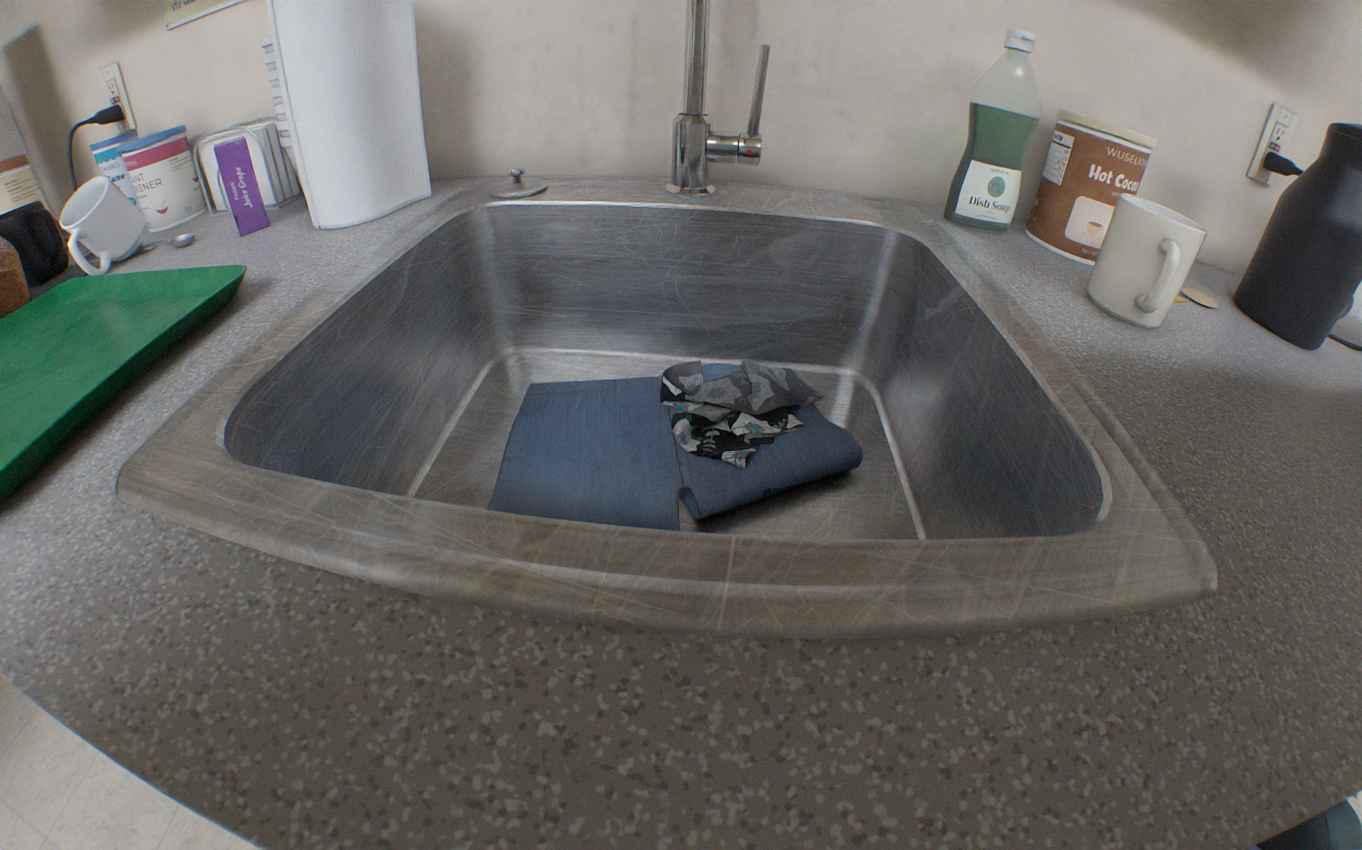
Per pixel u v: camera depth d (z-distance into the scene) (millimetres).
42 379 202
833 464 407
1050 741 107
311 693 109
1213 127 433
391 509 167
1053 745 106
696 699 125
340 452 299
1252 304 387
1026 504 254
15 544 113
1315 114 377
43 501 134
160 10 395
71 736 519
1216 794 80
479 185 526
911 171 539
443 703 116
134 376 211
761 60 418
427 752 104
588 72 496
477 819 92
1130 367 279
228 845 496
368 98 383
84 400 170
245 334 265
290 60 323
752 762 110
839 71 480
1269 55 356
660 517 374
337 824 83
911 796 100
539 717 117
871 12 437
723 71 490
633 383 515
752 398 485
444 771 101
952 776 103
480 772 102
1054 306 347
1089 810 88
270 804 81
